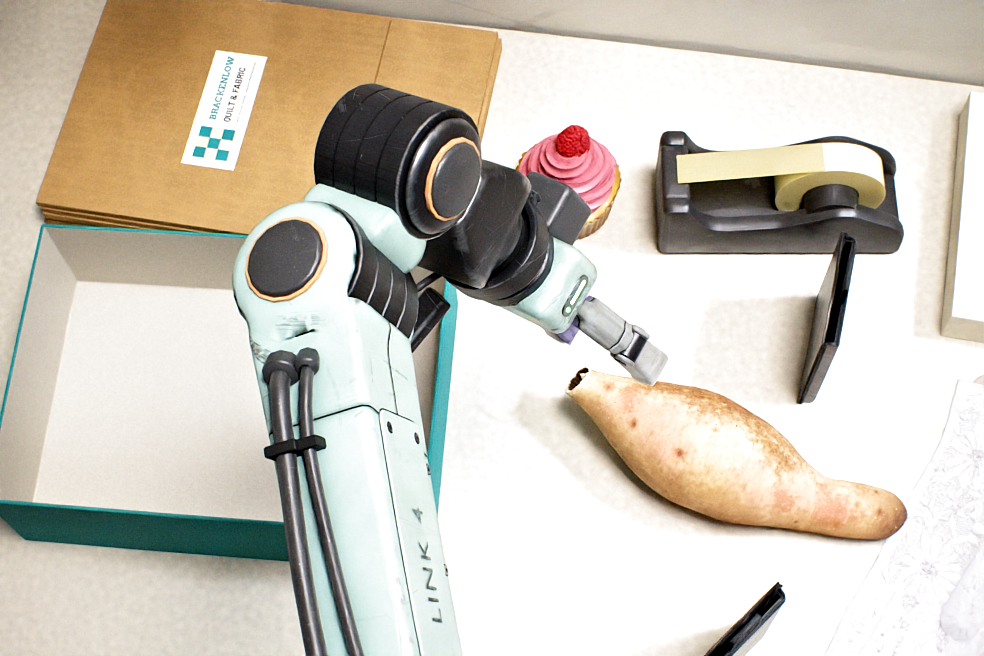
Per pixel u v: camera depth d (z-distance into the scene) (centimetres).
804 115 100.4
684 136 93.6
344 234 52.4
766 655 86.3
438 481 89.0
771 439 85.8
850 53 101.0
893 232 93.4
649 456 86.3
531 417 92.4
